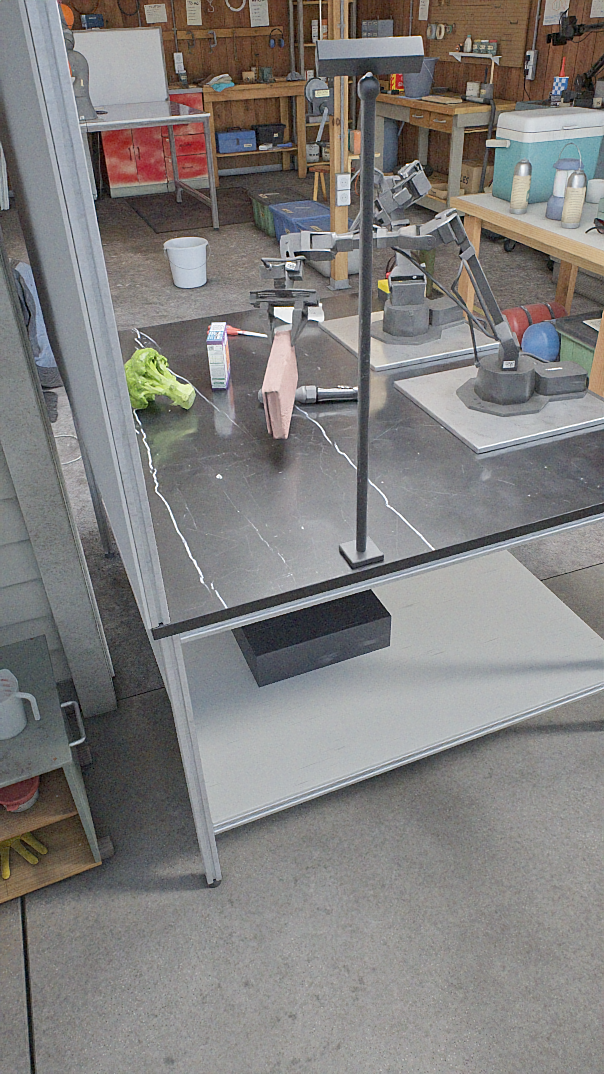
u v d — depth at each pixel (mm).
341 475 1515
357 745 1639
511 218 2932
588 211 2989
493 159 6253
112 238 6355
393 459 1561
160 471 1551
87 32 6424
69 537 1707
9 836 1490
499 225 3008
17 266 4220
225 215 6906
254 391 1861
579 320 3109
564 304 3666
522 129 2978
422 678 1796
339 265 4927
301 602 1266
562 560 2524
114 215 7081
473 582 2086
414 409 1750
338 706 1732
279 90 7737
